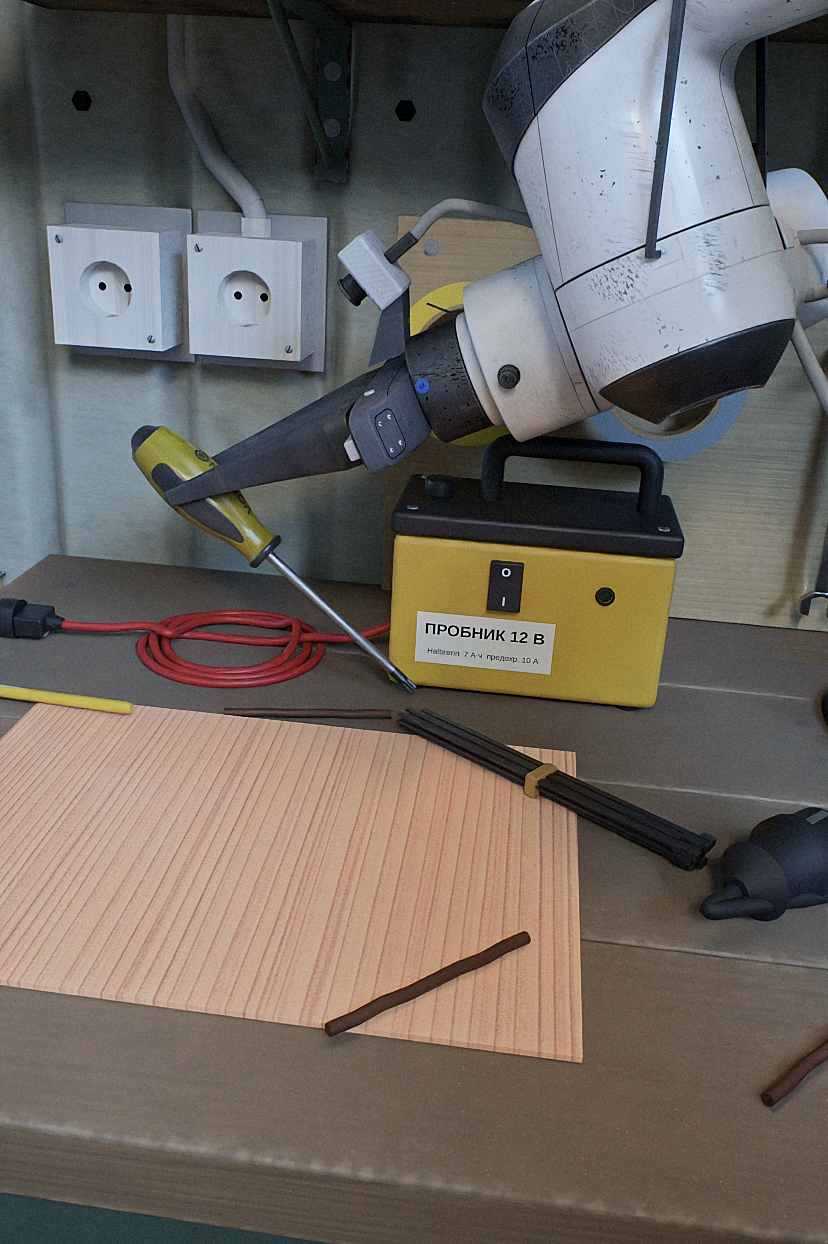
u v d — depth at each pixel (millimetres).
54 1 695
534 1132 376
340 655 737
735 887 476
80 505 878
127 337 769
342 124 741
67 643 731
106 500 873
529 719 665
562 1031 418
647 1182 360
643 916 492
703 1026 429
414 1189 357
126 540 884
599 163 424
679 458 742
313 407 629
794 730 670
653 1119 385
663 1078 403
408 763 601
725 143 425
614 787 595
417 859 517
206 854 512
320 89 735
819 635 817
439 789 577
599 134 421
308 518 866
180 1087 387
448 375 559
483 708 675
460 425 575
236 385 825
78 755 589
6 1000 422
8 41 765
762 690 721
